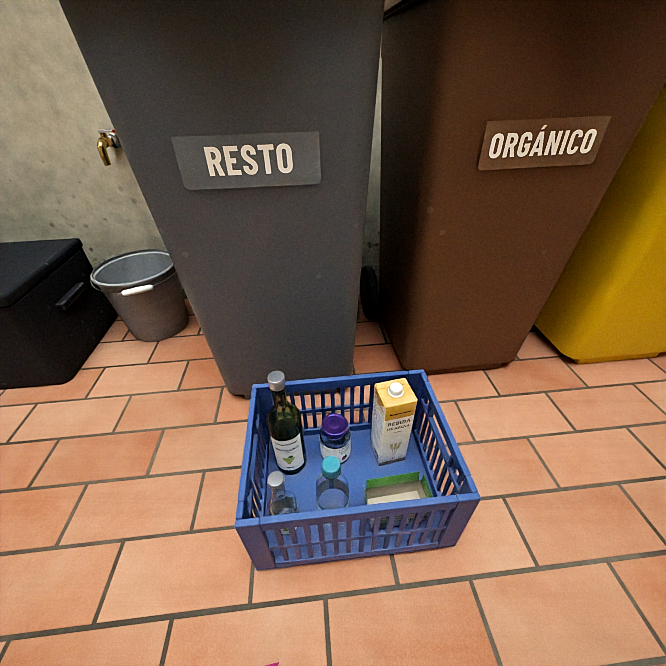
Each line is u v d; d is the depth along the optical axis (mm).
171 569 651
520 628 570
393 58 749
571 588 612
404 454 784
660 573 626
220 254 666
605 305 905
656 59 554
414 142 685
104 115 1029
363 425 860
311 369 909
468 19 493
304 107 514
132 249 1299
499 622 577
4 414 967
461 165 629
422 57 594
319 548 658
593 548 661
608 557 650
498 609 591
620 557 649
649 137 723
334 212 627
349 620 584
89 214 1203
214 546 681
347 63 483
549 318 1103
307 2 439
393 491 727
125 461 838
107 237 1260
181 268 682
